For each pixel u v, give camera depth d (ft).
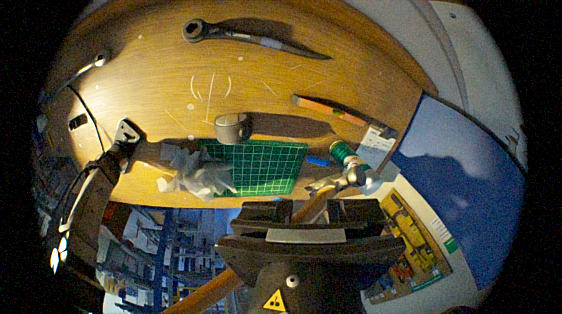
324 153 1.473
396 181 3.721
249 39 0.646
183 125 0.946
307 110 1.132
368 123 1.364
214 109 0.948
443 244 1.784
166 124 0.894
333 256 0.173
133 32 0.374
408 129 1.739
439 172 1.236
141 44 0.469
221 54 0.728
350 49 0.852
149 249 7.843
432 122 1.307
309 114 1.159
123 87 0.585
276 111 1.080
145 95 0.705
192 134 1.012
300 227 0.234
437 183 1.258
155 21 0.408
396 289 2.628
